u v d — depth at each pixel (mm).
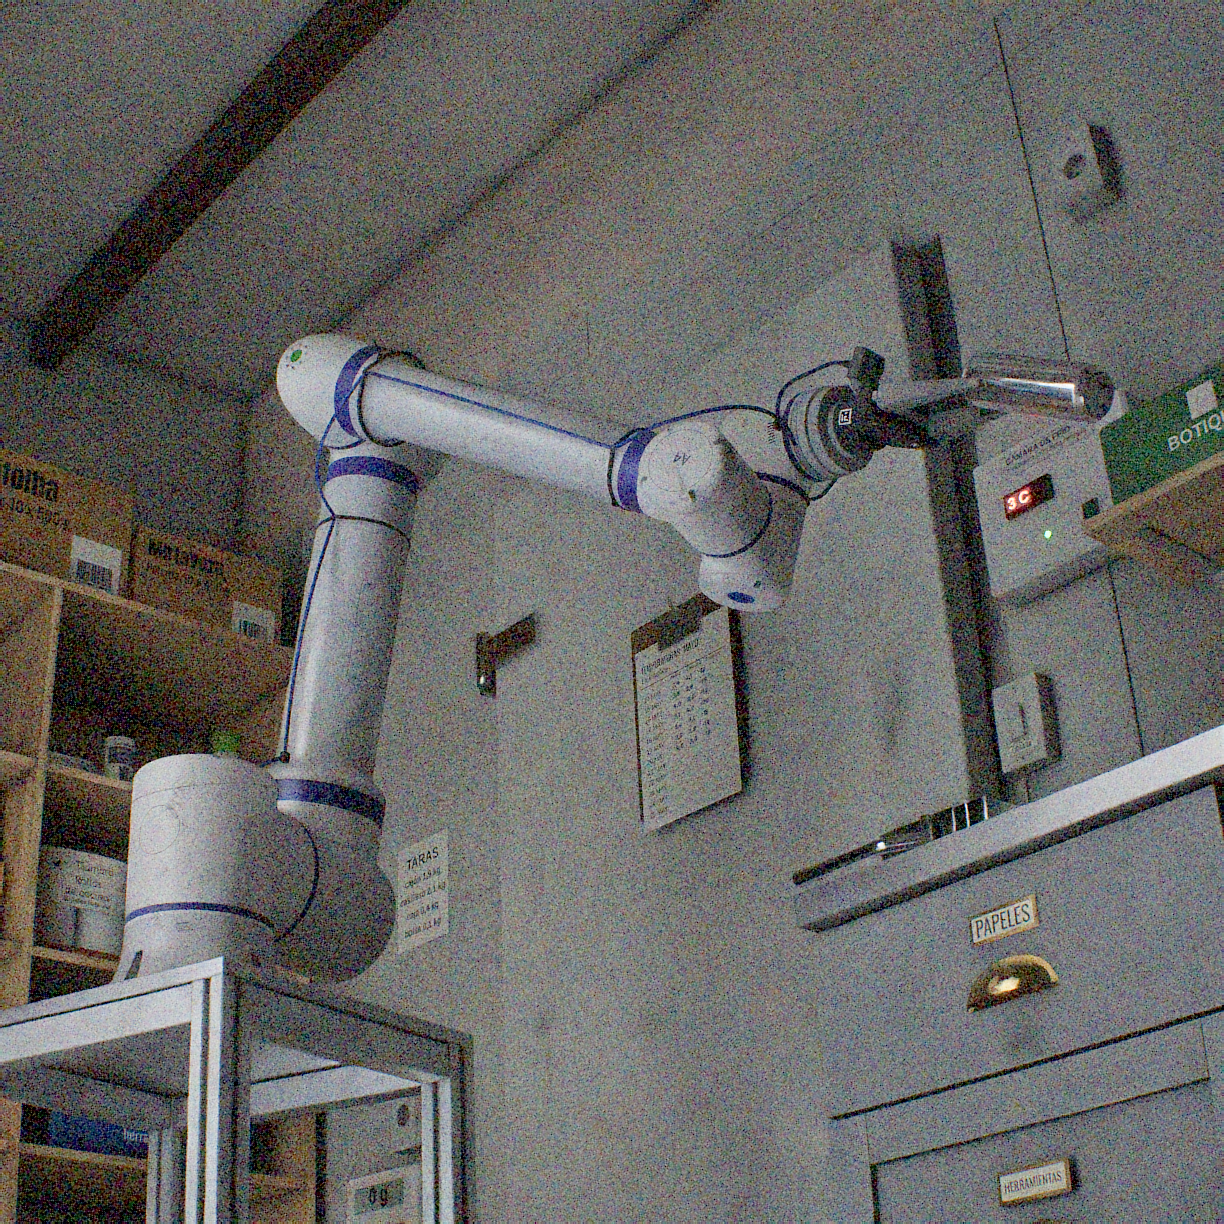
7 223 3909
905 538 2543
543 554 3221
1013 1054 1602
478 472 3628
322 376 2170
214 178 3661
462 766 3399
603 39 3513
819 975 1813
